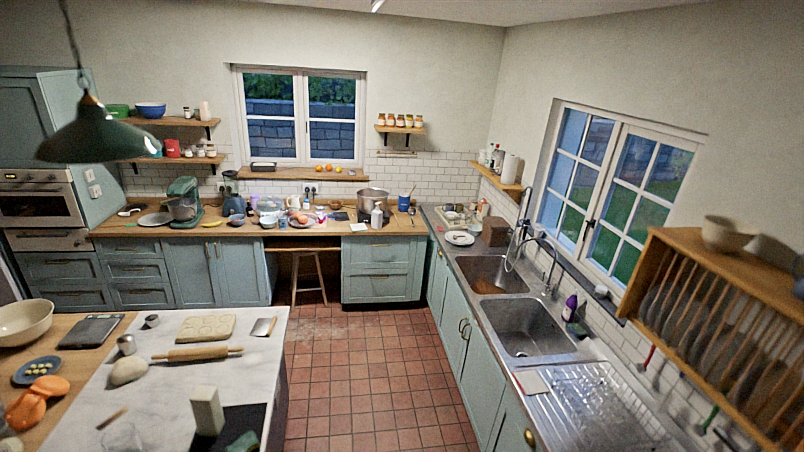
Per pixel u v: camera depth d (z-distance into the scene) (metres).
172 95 2.973
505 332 2.518
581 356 1.959
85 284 2.972
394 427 2.480
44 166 2.522
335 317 3.462
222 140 3.196
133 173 3.201
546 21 2.513
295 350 3.046
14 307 1.802
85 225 2.775
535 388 1.741
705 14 1.413
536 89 2.674
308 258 3.851
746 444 1.275
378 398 2.682
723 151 1.357
